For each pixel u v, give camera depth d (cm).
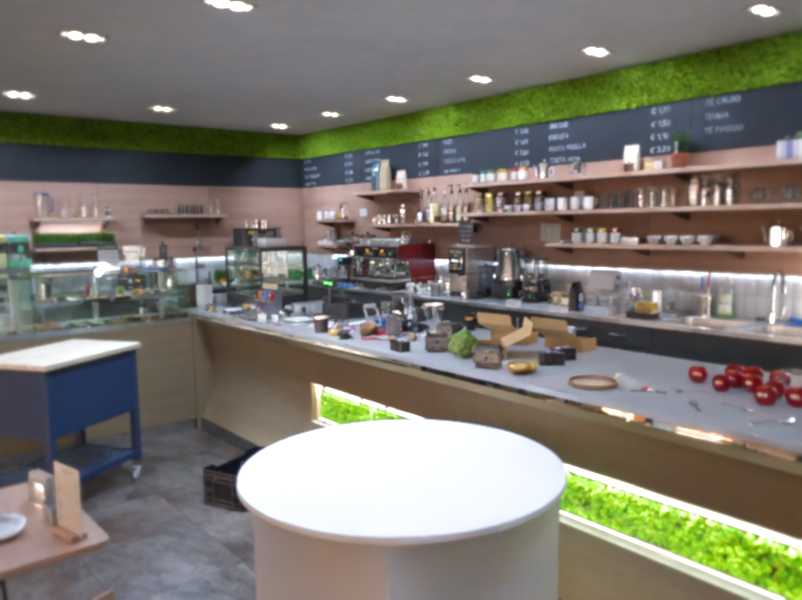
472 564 228.6
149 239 786.1
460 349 349.7
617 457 279.9
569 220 574.7
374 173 759.8
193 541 378.2
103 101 639.3
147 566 352.2
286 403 493.5
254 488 247.0
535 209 576.8
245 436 523.7
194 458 510.9
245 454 458.9
